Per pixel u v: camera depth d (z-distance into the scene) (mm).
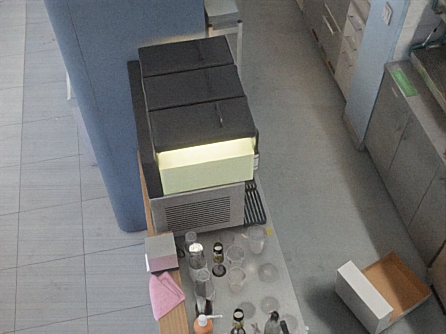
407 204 3424
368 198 3798
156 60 2290
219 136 2019
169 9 2276
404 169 3380
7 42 4954
